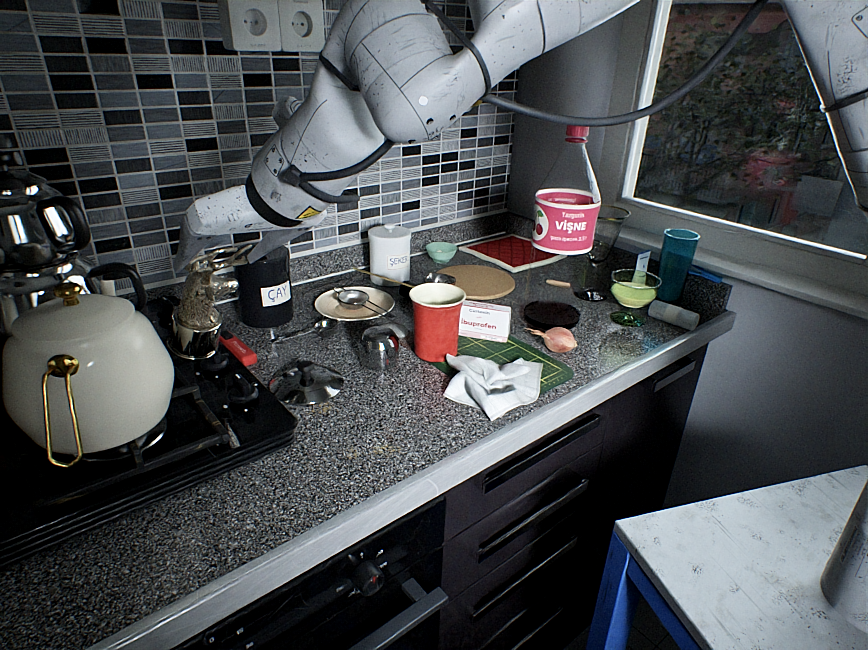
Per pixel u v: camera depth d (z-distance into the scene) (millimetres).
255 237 1135
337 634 692
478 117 1383
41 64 832
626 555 689
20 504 593
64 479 626
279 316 1030
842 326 1022
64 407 567
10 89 821
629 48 1213
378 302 1124
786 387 1125
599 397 914
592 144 1308
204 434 700
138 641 516
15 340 571
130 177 956
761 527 704
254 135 1059
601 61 1236
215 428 692
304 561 616
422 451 747
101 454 660
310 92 434
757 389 1170
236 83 1006
